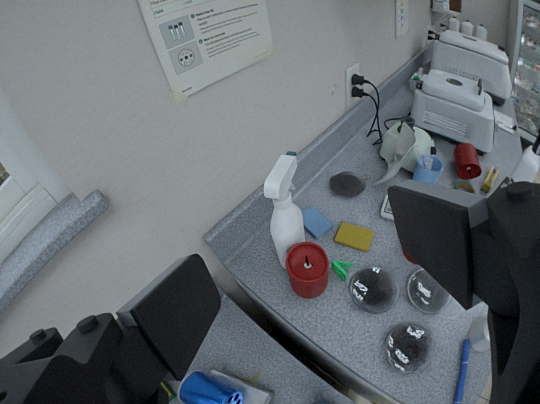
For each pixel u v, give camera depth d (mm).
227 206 494
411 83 929
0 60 119
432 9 1043
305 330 397
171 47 270
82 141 242
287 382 422
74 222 246
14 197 245
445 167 593
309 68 491
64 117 213
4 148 210
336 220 554
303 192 638
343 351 355
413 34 938
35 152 227
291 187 414
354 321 388
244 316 549
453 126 606
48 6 132
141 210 348
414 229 54
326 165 691
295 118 533
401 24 772
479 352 264
